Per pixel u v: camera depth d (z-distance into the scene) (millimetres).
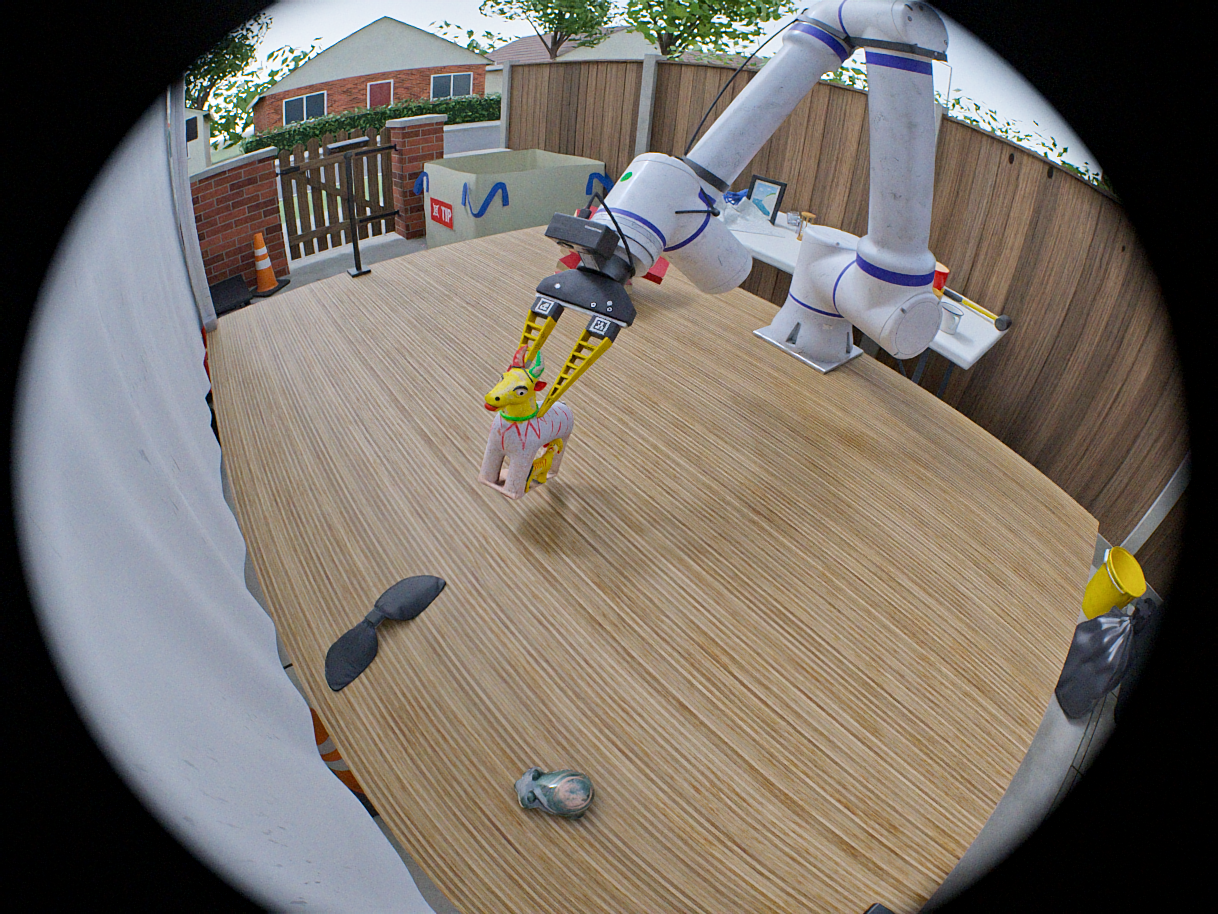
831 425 934
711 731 504
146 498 303
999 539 730
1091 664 999
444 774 445
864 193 1919
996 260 1564
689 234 646
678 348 1098
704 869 376
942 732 478
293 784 271
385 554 656
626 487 781
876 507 777
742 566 682
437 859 367
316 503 710
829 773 456
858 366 1120
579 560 676
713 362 1066
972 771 426
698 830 413
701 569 675
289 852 178
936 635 592
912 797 416
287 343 1058
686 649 585
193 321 951
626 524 727
